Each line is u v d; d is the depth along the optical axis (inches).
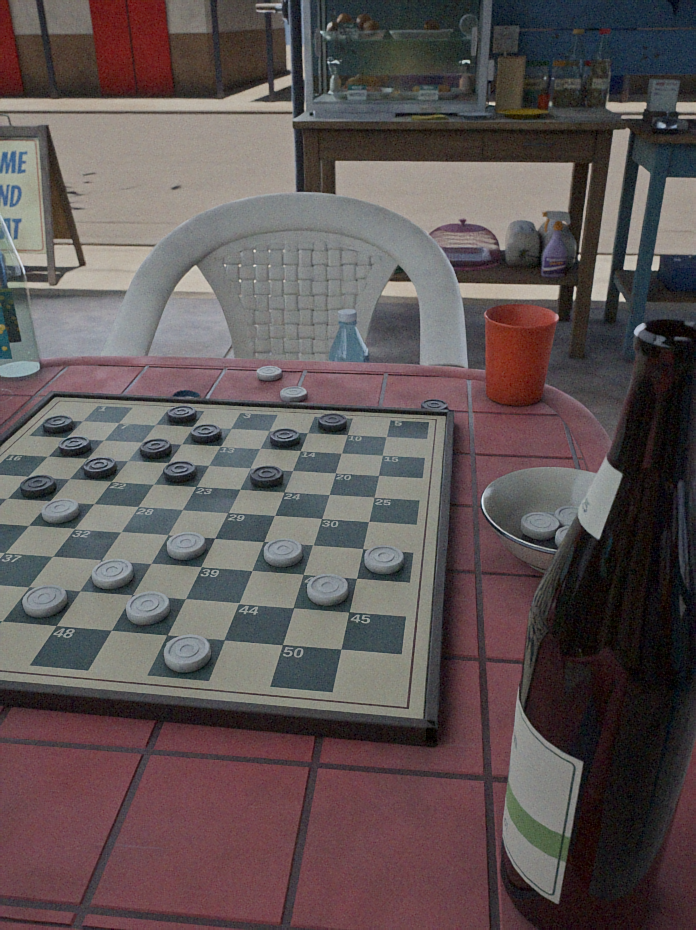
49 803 18.12
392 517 27.49
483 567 25.76
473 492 29.91
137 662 21.38
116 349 48.65
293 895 16.22
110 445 32.30
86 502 28.49
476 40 103.87
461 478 30.74
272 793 18.31
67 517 27.32
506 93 111.65
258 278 59.99
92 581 24.48
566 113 105.06
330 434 33.00
